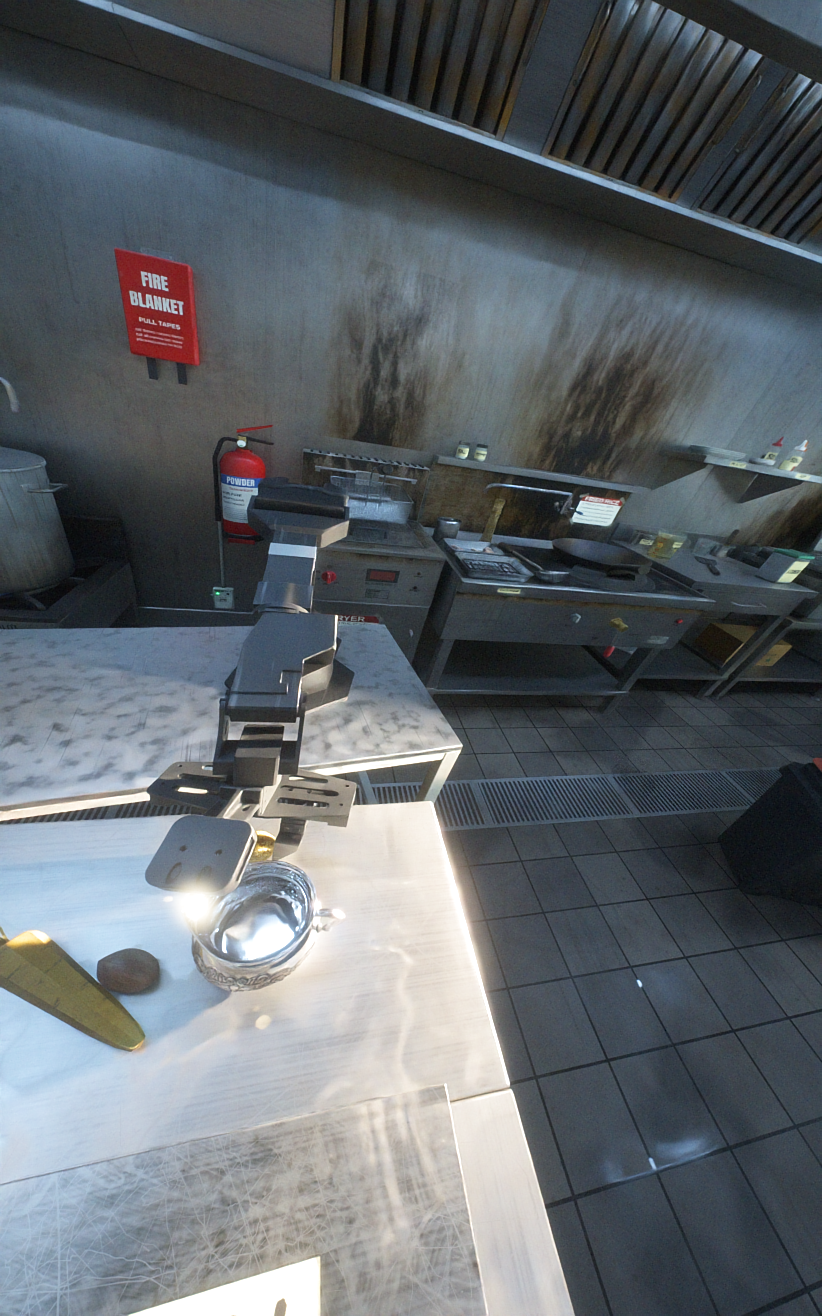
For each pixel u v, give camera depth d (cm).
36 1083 25.4
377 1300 20.6
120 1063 26.7
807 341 162.9
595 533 203.7
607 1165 71.7
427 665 176.3
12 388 129.7
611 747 172.5
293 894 36.3
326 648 33.7
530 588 132.0
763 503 209.8
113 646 79.5
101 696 67.2
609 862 124.3
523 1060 82.0
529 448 173.2
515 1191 24.6
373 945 34.7
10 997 28.5
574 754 165.0
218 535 175.4
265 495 46.4
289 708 29.9
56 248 116.1
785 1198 71.6
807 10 59.4
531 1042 84.6
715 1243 66.3
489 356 149.4
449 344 145.2
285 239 122.0
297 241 122.7
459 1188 24.0
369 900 37.8
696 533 213.4
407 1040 29.8
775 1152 76.3
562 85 97.9
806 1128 79.8
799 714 221.8
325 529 44.9
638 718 194.5
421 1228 22.6
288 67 92.0
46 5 85.4
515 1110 27.6
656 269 140.5
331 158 113.3
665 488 195.5
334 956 33.6
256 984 28.7
